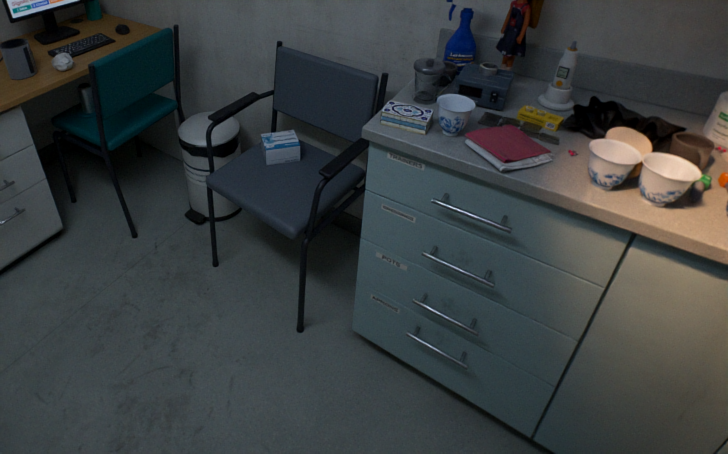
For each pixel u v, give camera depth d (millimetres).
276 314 1713
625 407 1014
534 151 981
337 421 1388
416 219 1160
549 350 1075
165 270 1917
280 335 1640
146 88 1976
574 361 1046
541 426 1189
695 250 780
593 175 879
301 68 1681
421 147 1038
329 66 1593
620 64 1146
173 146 2561
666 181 797
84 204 2297
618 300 922
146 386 1507
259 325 1678
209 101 2292
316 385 1483
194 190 2092
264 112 2074
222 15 1981
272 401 1447
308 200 1532
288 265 1908
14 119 1744
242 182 1629
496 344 1168
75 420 1427
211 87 2235
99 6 2408
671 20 1064
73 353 1618
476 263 1101
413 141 1057
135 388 1503
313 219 1412
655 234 809
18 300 1822
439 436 1339
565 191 888
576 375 1058
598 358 1005
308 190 1575
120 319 1727
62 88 2462
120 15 2463
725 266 782
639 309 904
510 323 1113
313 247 1984
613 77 1167
